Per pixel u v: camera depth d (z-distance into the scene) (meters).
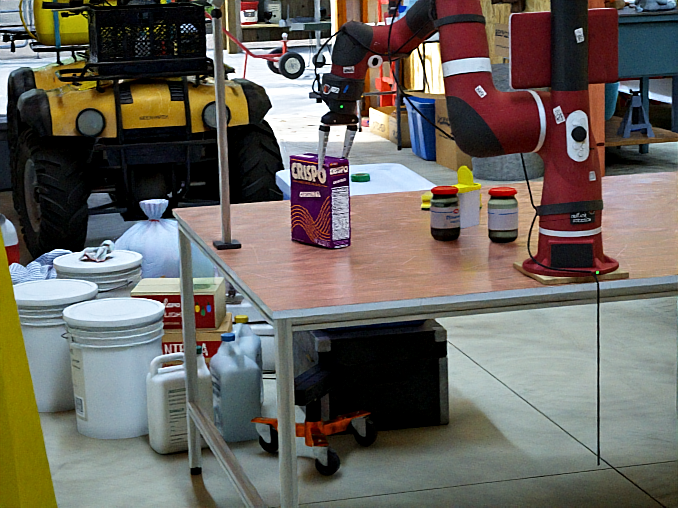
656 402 5.444
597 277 3.721
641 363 5.899
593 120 9.623
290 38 19.409
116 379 5.204
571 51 3.673
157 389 5.037
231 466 4.277
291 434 3.610
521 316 6.609
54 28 8.863
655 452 4.960
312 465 4.941
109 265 5.946
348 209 4.153
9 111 8.878
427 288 3.700
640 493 4.627
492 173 9.766
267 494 4.711
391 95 12.610
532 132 3.736
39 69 8.927
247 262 4.027
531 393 5.585
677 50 9.945
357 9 12.815
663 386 5.617
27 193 7.955
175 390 5.049
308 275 3.866
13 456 3.509
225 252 4.151
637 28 9.859
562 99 3.697
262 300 3.637
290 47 19.187
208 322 5.615
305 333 5.319
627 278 3.735
